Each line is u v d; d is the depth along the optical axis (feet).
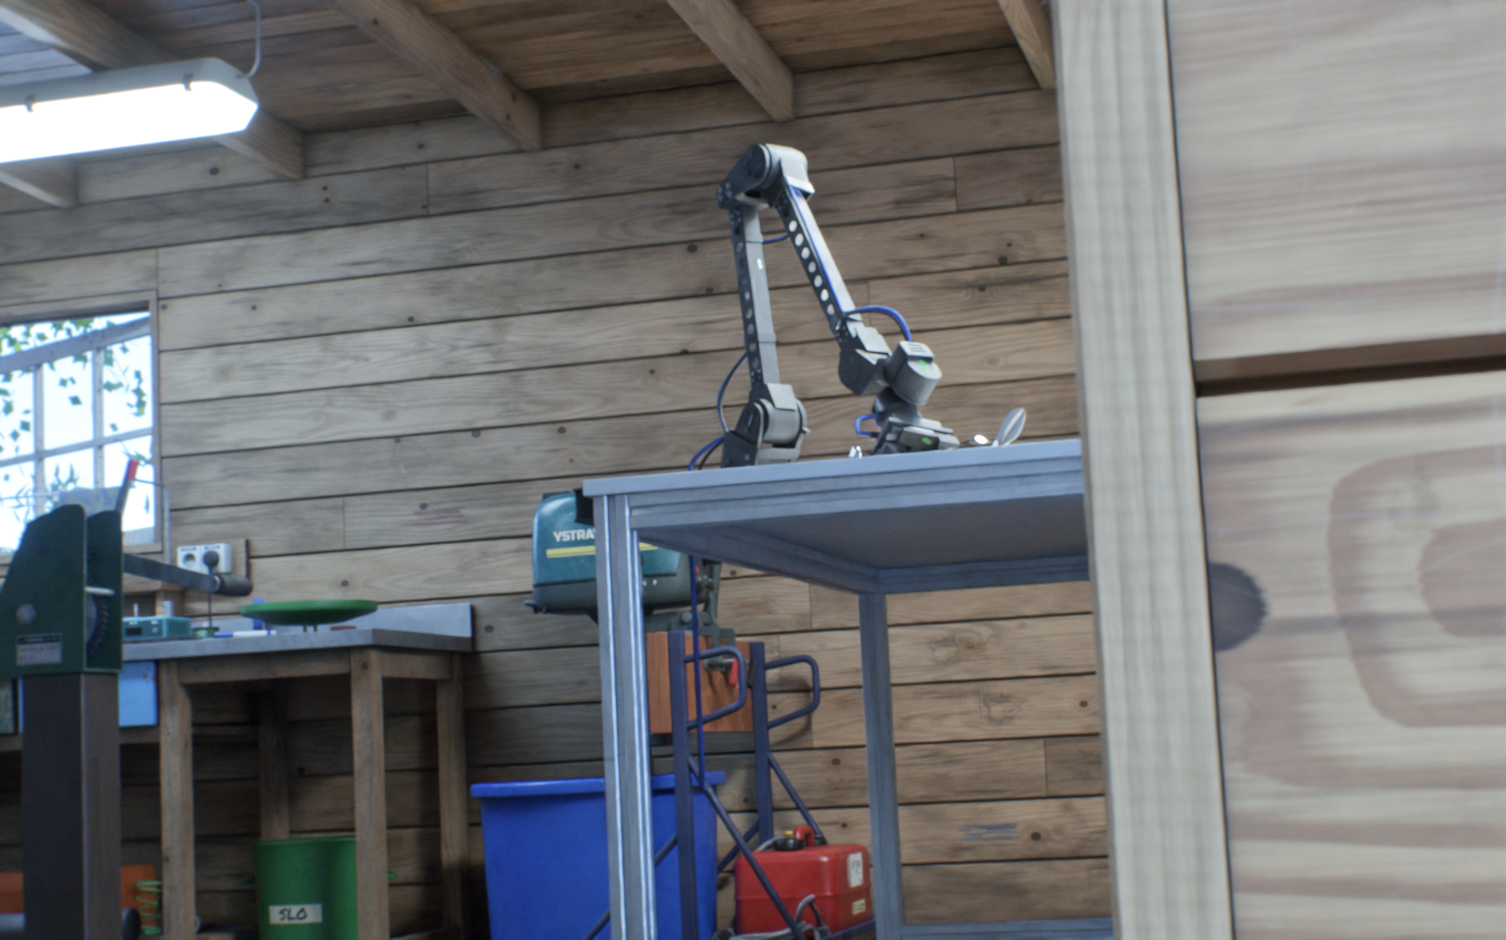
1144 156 1.652
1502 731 1.570
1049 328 18.165
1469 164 1.618
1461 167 1.619
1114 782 1.611
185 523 19.897
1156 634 1.614
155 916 18.616
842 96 18.798
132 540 20.696
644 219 19.118
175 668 17.691
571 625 18.911
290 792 19.383
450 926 18.592
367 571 19.419
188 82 16.533
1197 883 1.589
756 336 11.883
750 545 11.788
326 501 19.583
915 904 17.957
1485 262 1.608
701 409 18.858
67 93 16.800
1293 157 1.649
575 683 18.850
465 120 19.625
